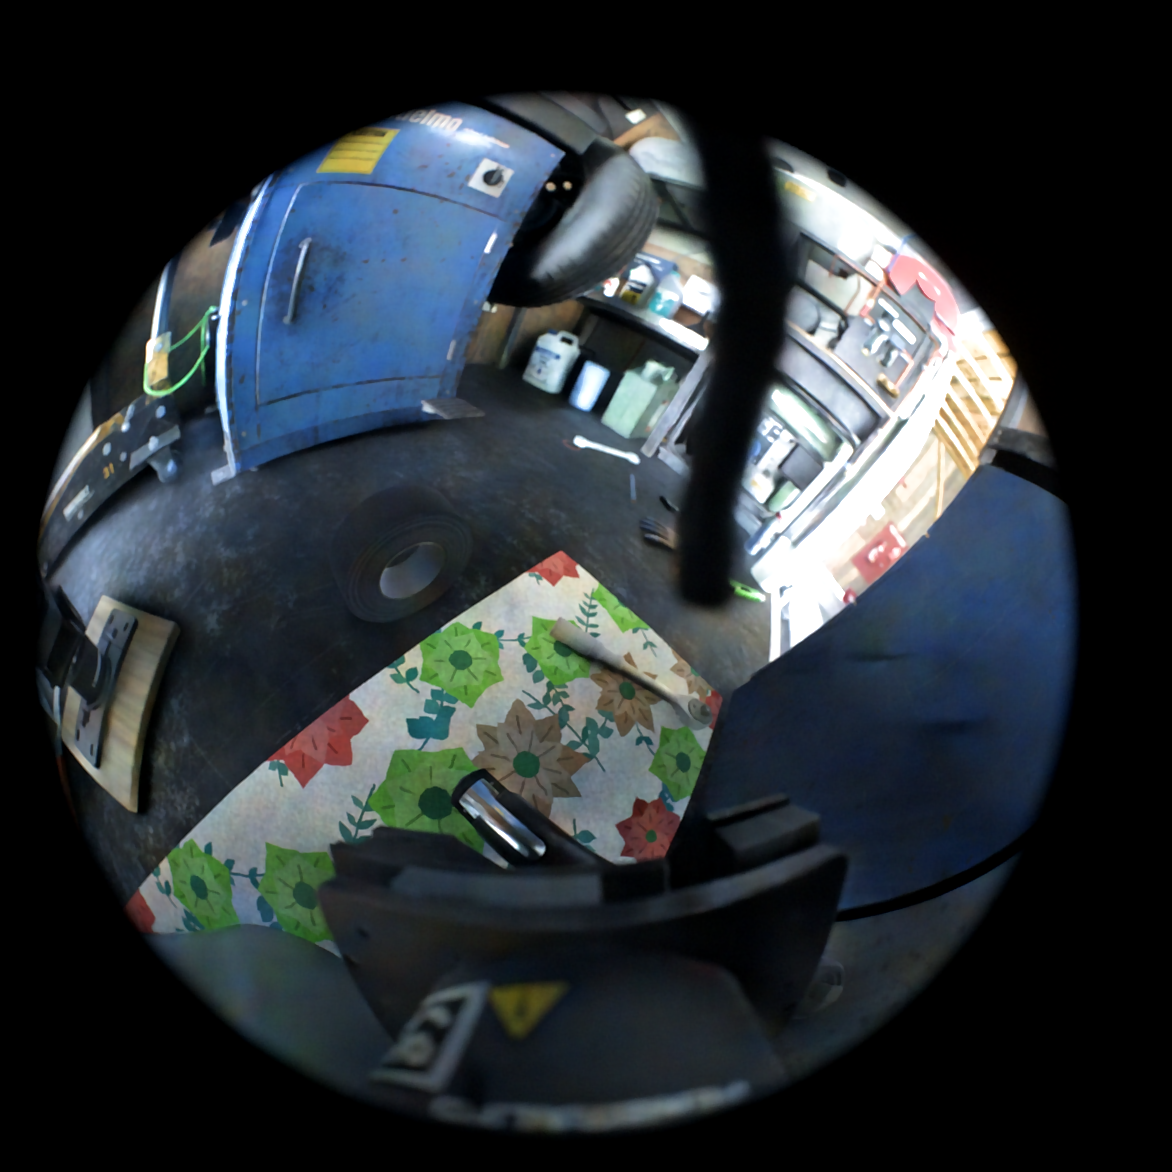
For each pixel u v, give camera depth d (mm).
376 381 403
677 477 1074
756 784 268
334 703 246
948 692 106
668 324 748
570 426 941
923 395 502
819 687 281
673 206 488
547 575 456
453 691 304
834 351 485
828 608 3114
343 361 319
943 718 101
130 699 100
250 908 94
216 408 367
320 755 212
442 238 229
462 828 230
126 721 87
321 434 393
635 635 456
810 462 800
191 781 126
